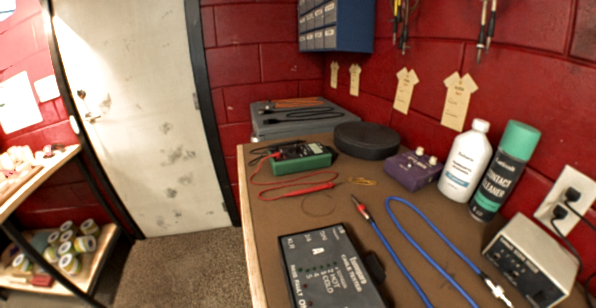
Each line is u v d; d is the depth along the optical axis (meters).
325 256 0.208
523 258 0.144
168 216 1.167
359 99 0.746
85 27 0.535
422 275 0.209
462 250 0.228
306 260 0.205
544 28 0.141
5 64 0.382
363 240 0.273
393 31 0.407
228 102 0.949
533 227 0.170
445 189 0.340
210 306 0.841
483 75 0.278
